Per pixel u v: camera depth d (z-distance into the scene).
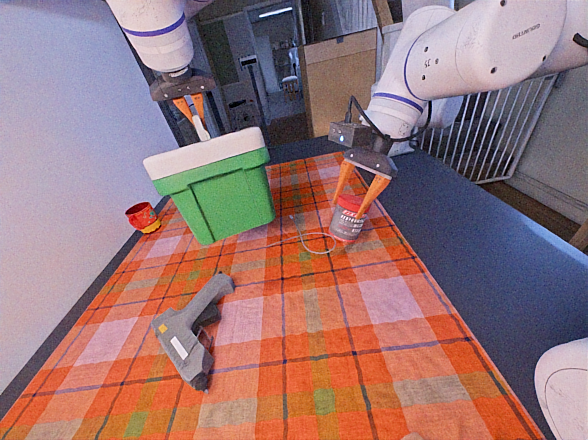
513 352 0.375
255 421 0.368
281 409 0.374
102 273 0.761
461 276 0.501
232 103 5.087
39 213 0.623
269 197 0.485
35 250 0.599
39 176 0.639
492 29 0.225
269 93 9.829
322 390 0.383
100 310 0.628
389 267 0.555
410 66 0.337
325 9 2.602
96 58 0.914
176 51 0.368
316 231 0.719
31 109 0.649
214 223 0.472
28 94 0.648
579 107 1.320
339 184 0.518
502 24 0.224
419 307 0.464
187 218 0.451
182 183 0.408
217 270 0.665
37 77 0.680
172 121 1.349
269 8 7.022
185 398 0.414
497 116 1.853
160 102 1.293
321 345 0.442
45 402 0.457
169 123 1.355
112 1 0.304
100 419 0.413
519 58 0.238
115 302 0.641
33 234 0.601
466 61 0.249
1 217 0.544
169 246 0.810
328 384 0.389
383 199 0.788
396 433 0.324
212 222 0.470
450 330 0.419
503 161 1.775
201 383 0.388
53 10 0.769
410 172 0.898
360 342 0.432
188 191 0.428
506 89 1.737
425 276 0.518
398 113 0.393
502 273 0.489
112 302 0.643
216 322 0.527
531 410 0.319
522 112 1.648
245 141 0.414
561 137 1.435
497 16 0.221
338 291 0.530
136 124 1.082
